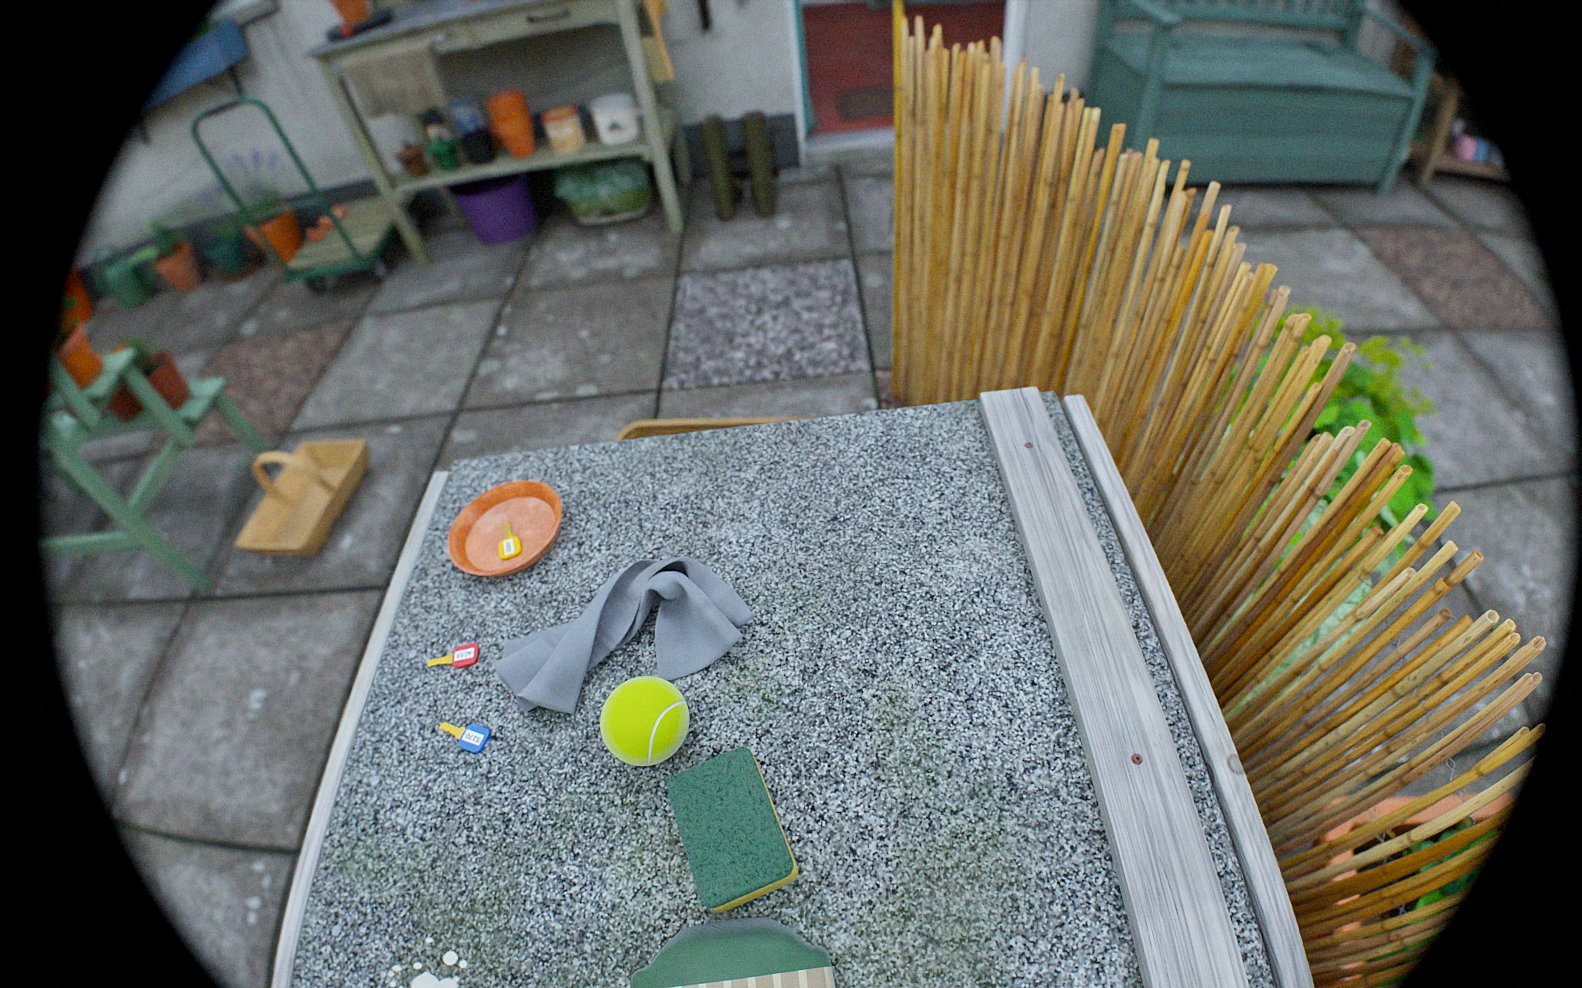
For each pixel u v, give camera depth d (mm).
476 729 538
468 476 741
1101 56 2352
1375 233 2151
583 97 2486
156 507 1767
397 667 589
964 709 510
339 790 516
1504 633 341
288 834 1142
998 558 593
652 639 580
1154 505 828
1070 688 499
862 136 2880
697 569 578
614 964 420
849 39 3913
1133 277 799
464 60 2335
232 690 1353
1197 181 2307
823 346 1942
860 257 2238
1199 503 723
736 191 2539
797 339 1974
